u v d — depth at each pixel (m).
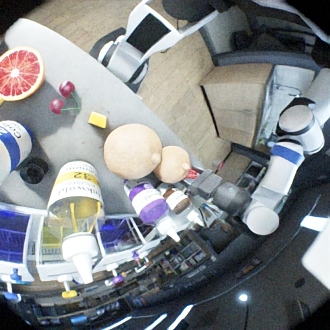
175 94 1.076
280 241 1.564
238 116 1.249
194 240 3.370
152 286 3.476
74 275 0.137
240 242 2.640
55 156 0.138
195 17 0.102
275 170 0.172
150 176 0.318
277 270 0.923
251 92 0.783
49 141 0.122
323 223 0.666
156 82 0.876
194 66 0.964
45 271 0.077
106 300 1.405
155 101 0.996
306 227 1.053
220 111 1.402
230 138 1.930
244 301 0.790
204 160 2.510
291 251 1.002
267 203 0.207
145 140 0.142
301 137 0.125
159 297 3.012
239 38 0.752
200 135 1.826
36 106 0.085
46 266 0.077
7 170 0.050
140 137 0.138
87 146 0.167
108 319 1.893
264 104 0.787
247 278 1.414
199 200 0.566
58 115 0.113
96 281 0.810
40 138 0.110
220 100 1.191
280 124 0.155
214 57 0.949
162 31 0.159
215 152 2.683
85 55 0.084
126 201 0.313
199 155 2.209
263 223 0.146
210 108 1.540
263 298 0.572
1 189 0.080
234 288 1.389
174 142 0.300
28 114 0.082
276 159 0.176
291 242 1.190
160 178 0.243
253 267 1.318
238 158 3.212
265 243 2.102
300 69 0.352
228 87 0.917
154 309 2.399
